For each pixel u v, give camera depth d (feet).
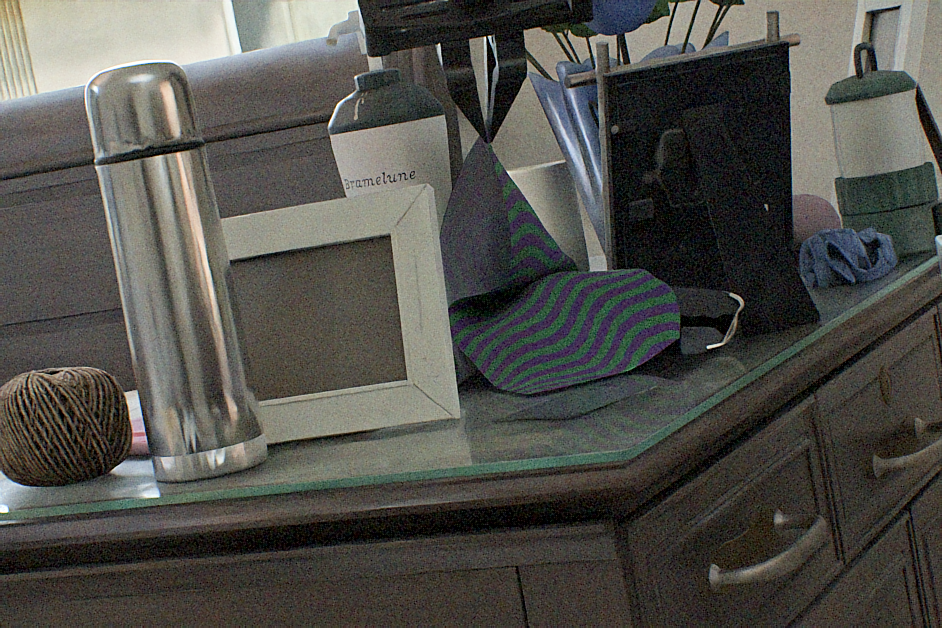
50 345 10.591
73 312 10.517
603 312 4.795
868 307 5.224
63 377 4.501
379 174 5.200
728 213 4.934
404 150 5.159
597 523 3.797
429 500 3.906
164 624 4.256
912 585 5.402
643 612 3.844
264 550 4.107
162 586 4.232
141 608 4.273
